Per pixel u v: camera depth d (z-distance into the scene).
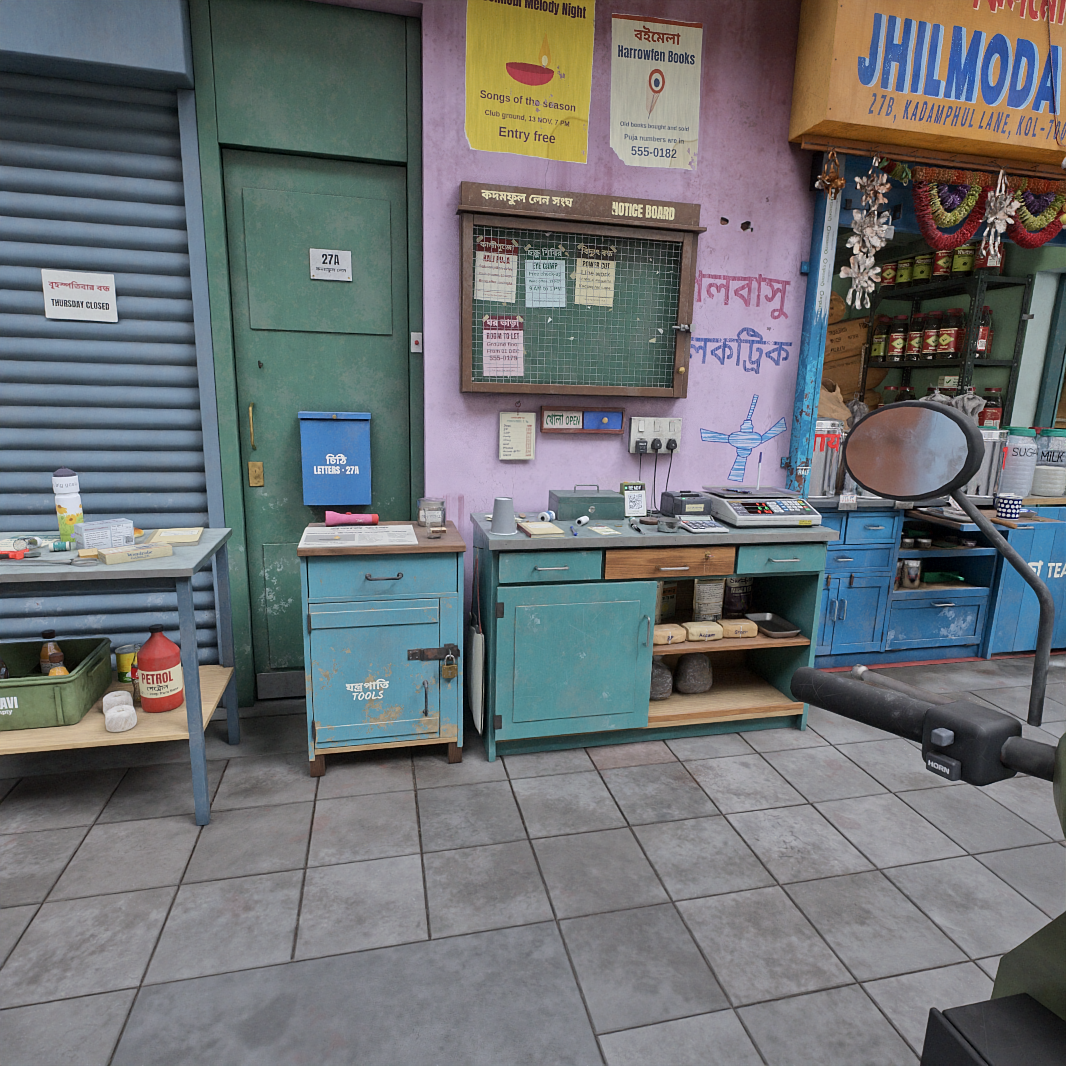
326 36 2.222
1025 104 2.497
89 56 2.010
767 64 2.478
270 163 2.294
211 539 2.075
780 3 2.444
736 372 2.700
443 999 1.398
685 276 2.498
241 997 1.390
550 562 2.165
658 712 2.478
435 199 2.315
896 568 3.206
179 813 1.974
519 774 2.218
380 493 2.606
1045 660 0.465
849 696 0.563
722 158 2.511
